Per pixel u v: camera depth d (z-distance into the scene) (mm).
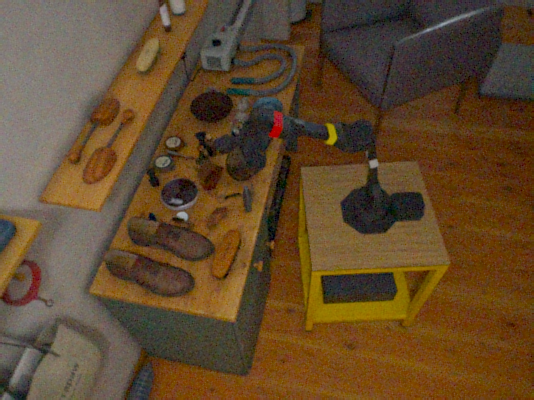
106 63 1312
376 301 1905
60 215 1198
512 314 1996
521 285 2077
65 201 1084
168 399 1852
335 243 1537
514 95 2817
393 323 1999
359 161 2590
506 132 2670
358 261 1491
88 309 1420
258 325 1852
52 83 1086
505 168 2503
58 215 1189
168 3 1619
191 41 1969
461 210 2347
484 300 2042
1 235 802
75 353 1193
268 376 1888
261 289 1774
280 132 1167
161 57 1421
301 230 2095
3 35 912
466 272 2131
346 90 2975
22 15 956
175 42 1467
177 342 1667
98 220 1400
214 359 1761
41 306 1174
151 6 1542
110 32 1309
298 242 2189
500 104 2818
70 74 1150
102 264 1416
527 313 1995
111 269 1349
